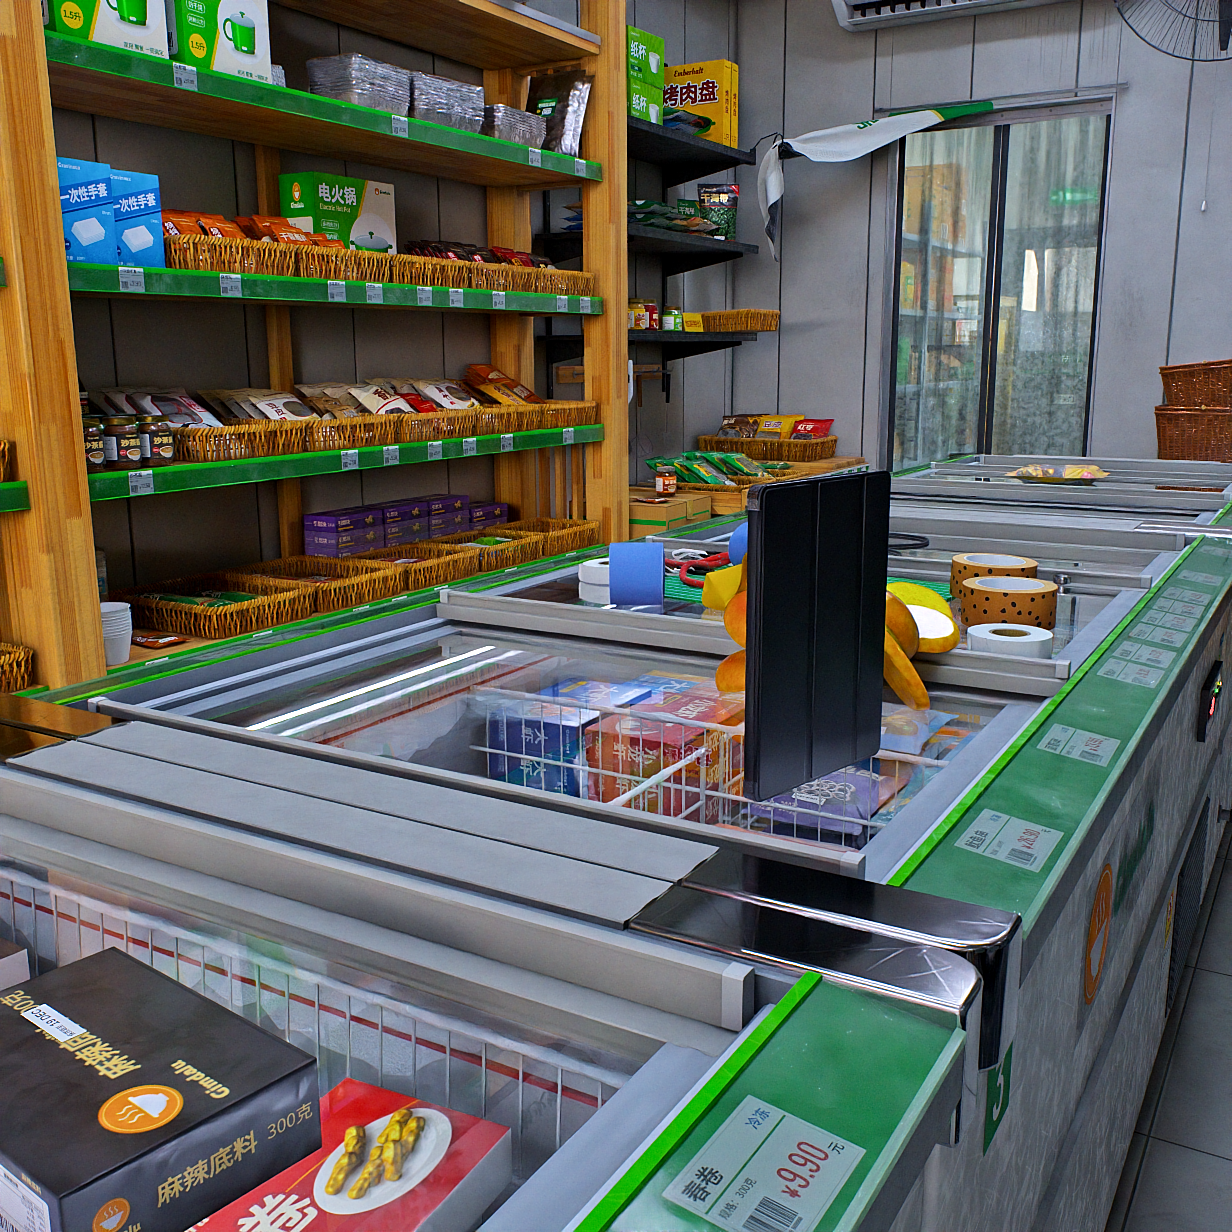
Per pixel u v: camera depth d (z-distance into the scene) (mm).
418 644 1546
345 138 3087
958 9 4875
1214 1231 1659
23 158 2160
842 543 1023
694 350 5112
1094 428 5003
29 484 2261
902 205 6414
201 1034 575
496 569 3579
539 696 1610
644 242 4438
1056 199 8969
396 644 1537
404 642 1548
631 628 1500
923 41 5066
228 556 3276
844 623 1042
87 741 1062
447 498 3765
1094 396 4981
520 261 3716
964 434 7819
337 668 1424
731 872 782
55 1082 538
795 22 5320
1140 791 1387
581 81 3714
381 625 1563
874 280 5350
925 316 6729
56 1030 578
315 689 1397
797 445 5236
